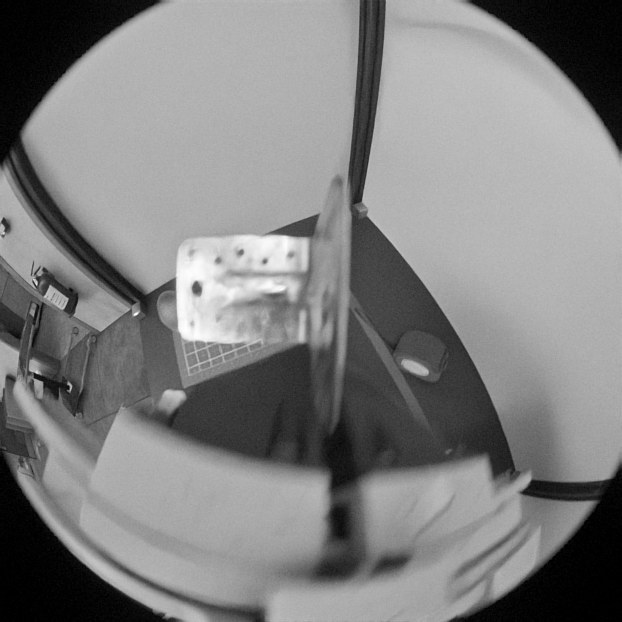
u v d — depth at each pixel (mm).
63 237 157
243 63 137
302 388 63
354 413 57
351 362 358
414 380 341
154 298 414
